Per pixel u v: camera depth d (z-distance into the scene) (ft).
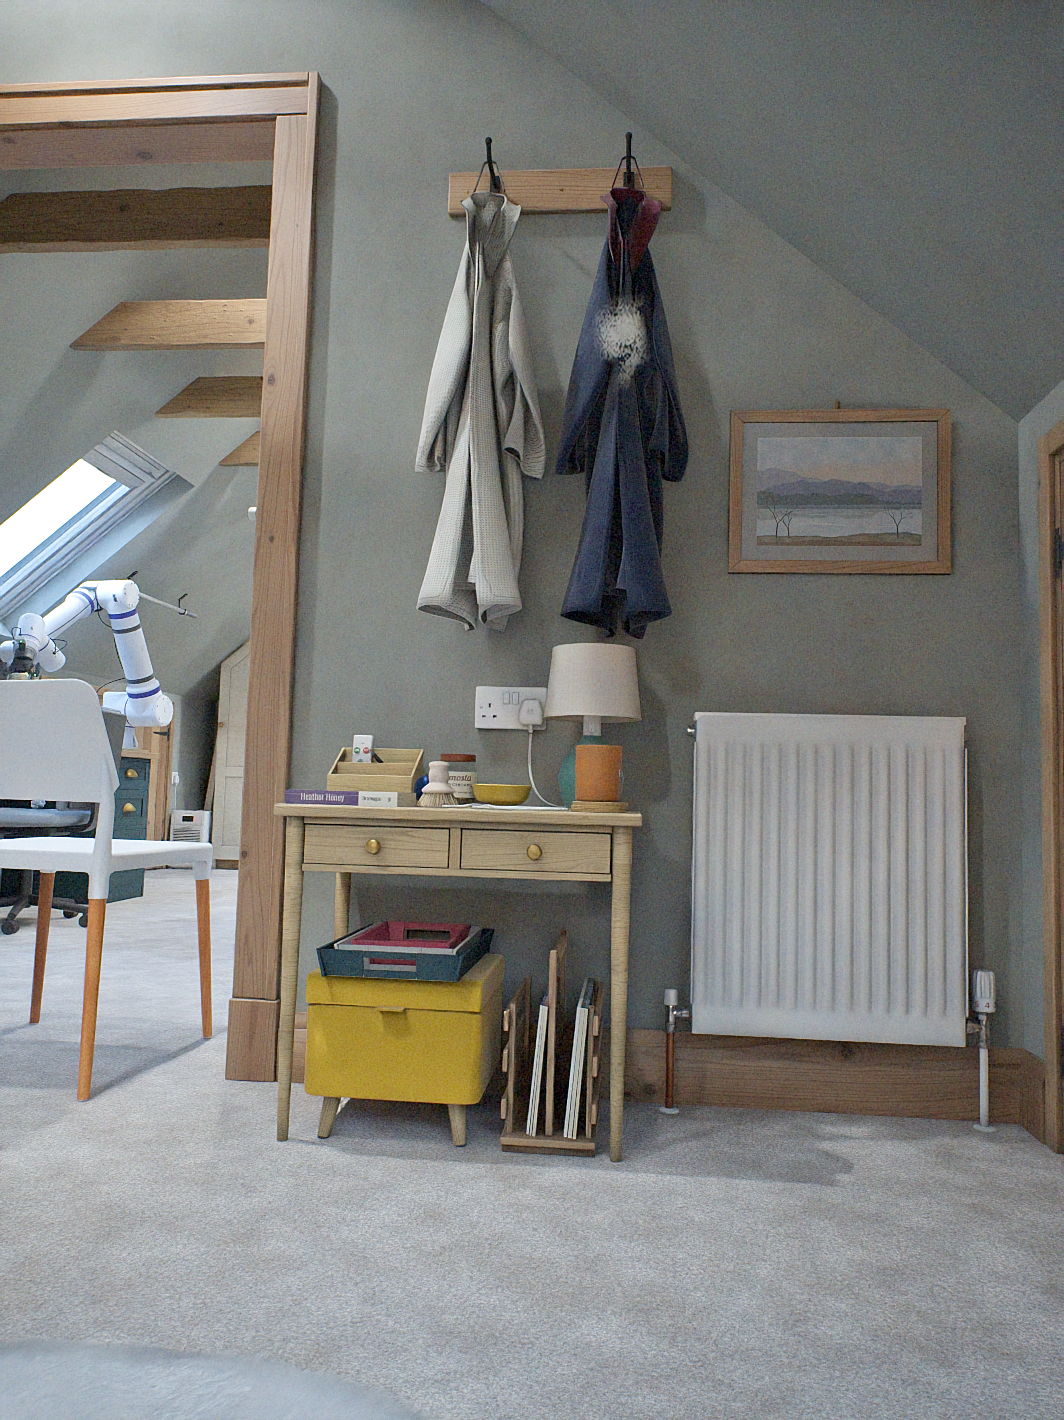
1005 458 6.588
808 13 5.037
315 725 6.880
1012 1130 6.071
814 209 6.321
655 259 6.917
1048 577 5.936
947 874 6.150
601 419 6.525
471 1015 5.499
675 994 6.287
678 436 6.558
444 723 6.797
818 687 6.584
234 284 13.099
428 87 7.175
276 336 7.063
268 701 6.857
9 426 12.498
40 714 6.456
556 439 6.882
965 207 5.343
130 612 15.941
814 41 5.162
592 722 6.212
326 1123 5.604
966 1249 4.430
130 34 7.429
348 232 7.144
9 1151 5.278
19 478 13.422
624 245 6.701
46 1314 3.681
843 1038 6.121
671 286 6.891
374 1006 6.060
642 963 6.549
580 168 7.020
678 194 6.939
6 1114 5.856
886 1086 6.291
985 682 6.487
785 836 6.254
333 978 5.592
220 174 11.433
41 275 10.931
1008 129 4.722
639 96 6.710
